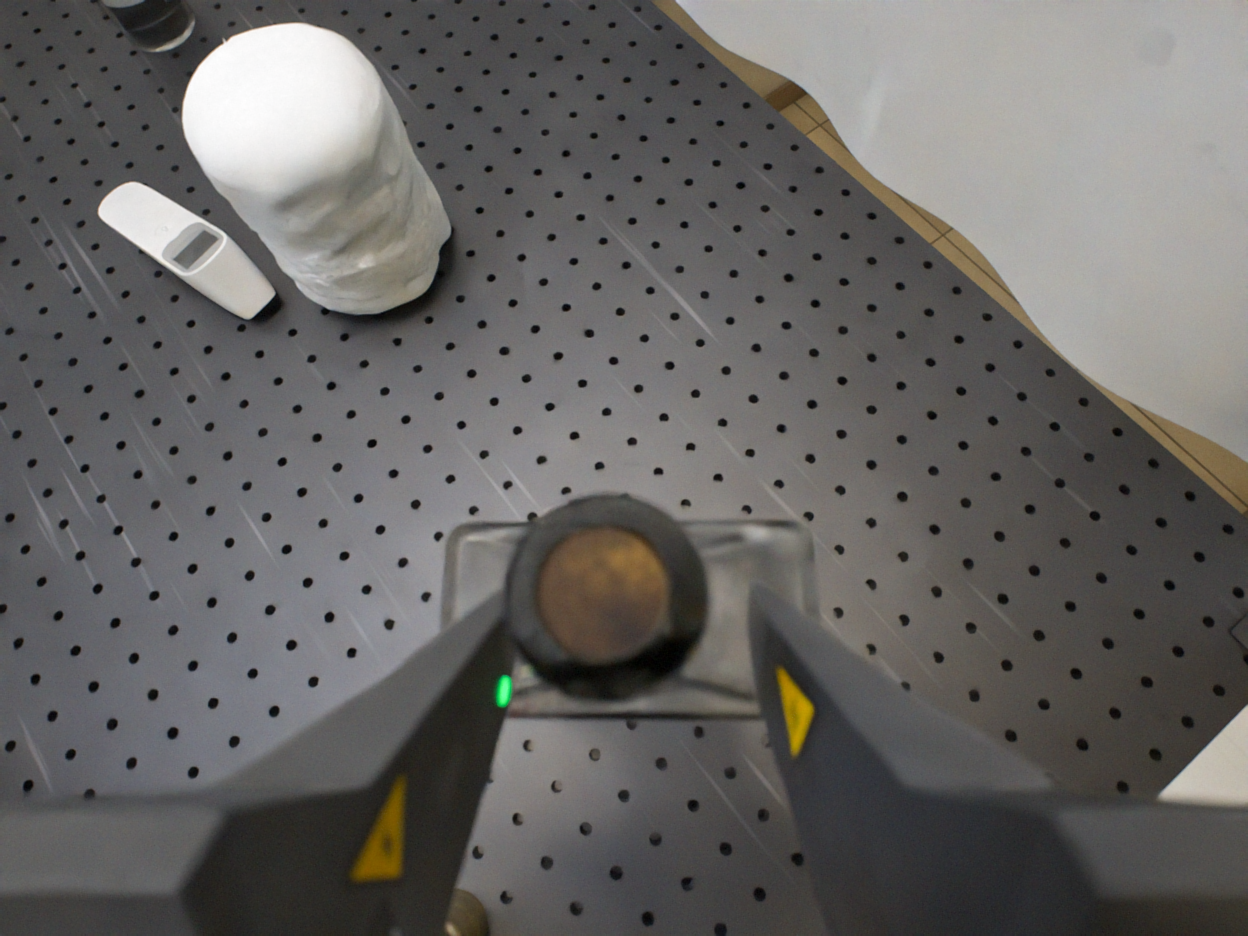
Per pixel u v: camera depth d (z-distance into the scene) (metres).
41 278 0.469
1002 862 0.054
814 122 1.604
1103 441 0.398
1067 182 0.363
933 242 1.486
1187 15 0.279
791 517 0.393
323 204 0.339
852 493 0.395
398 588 0.390
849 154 1.570
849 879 0.083
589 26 0.520
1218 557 0.375
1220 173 0.292
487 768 0.106
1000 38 0.343
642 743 0.358
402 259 0.400
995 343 0.421
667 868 0.339
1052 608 0.370
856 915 0.082
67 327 0.456
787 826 0.343
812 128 1.598
